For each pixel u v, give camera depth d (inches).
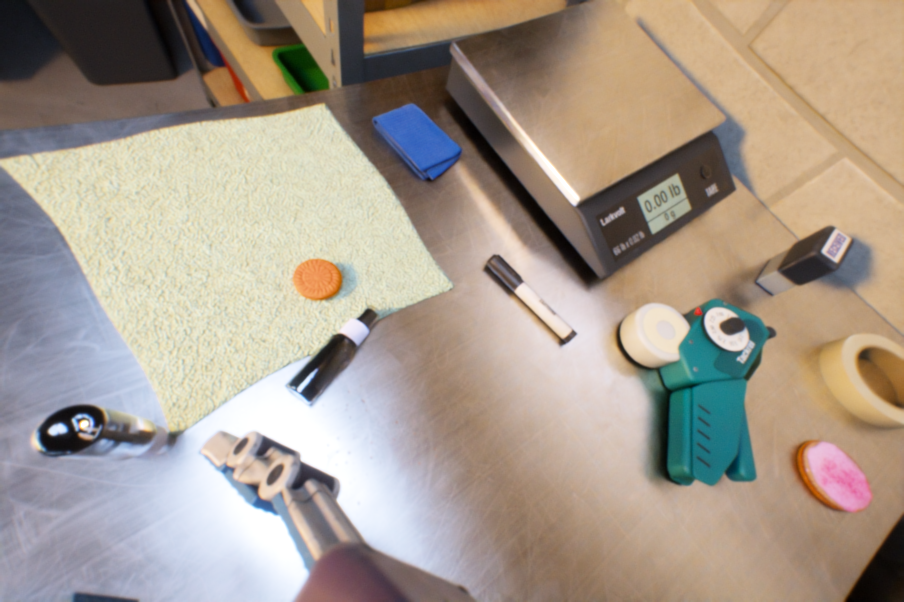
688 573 16.63
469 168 21.98
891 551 31.99
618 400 18.79
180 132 18.24
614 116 21.91
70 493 12.96
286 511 5.86
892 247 24.16
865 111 22.78
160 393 14.30
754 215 26.36
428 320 17.86
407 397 16.30
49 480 12.98
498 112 20.39
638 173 21.79
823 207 25.44
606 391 18.81
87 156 16.84
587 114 21.43
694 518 17.56
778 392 21.32
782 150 25.74
